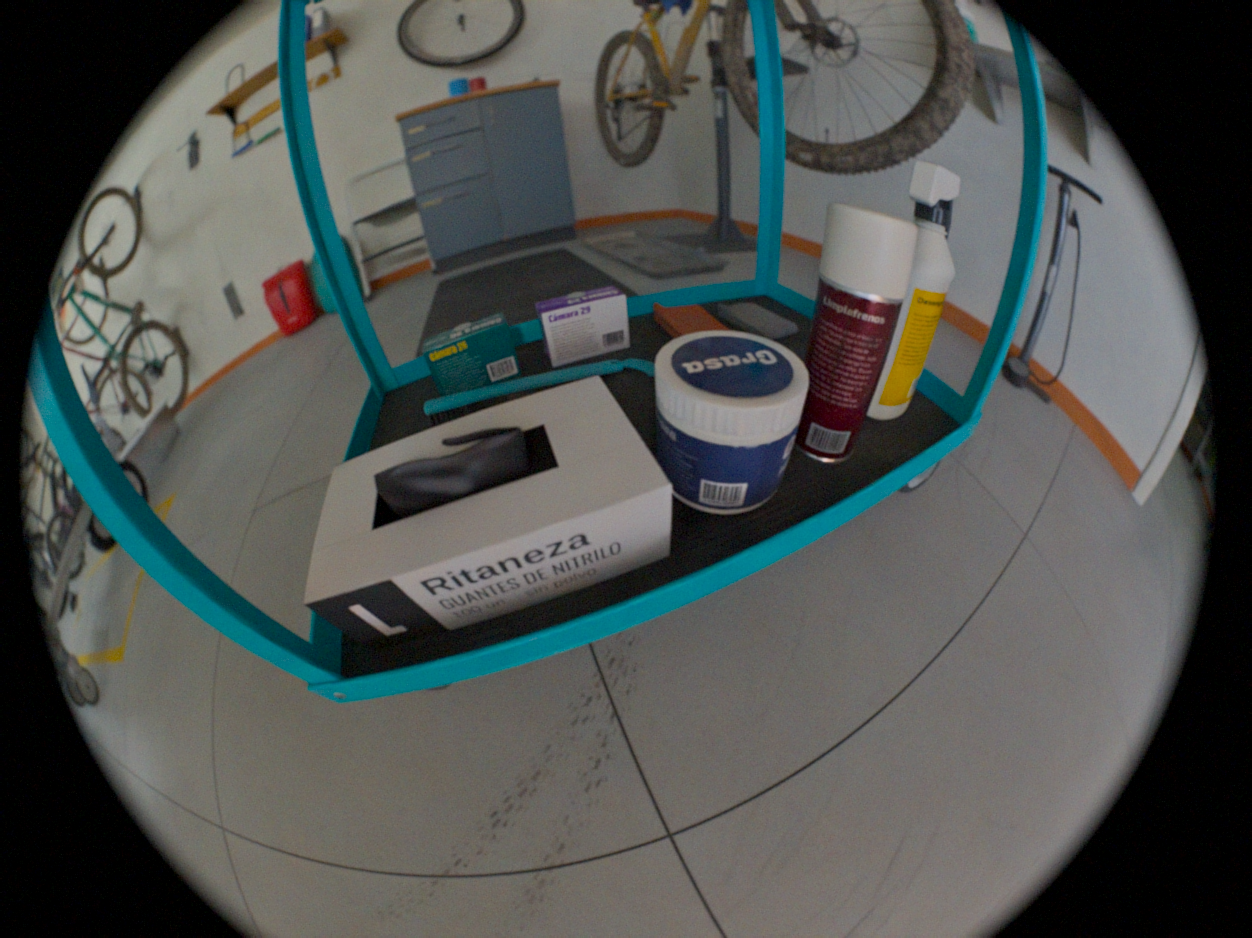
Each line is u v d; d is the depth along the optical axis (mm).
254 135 656
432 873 149
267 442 662
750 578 349
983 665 217
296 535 436
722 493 234
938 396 320
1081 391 395
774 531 239
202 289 1048
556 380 374
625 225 1944
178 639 266
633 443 211
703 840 181
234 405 952
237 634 99
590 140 1597
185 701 192
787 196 1242
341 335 1166
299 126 165
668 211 2058
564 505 183
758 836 175
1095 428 361
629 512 189
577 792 221
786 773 211
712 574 197
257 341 1508
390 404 417
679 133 1655
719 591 344
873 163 414
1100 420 341
